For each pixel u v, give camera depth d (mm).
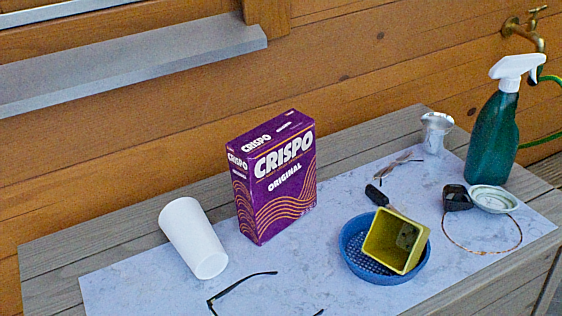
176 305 807
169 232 870
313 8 1076
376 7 1160
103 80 878
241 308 795
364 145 1150
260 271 856
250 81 1096
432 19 1266
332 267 854
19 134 911
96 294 835
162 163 1097
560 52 1627
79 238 951
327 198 1002
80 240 946
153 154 1074
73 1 870
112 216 997
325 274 842
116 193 1080
